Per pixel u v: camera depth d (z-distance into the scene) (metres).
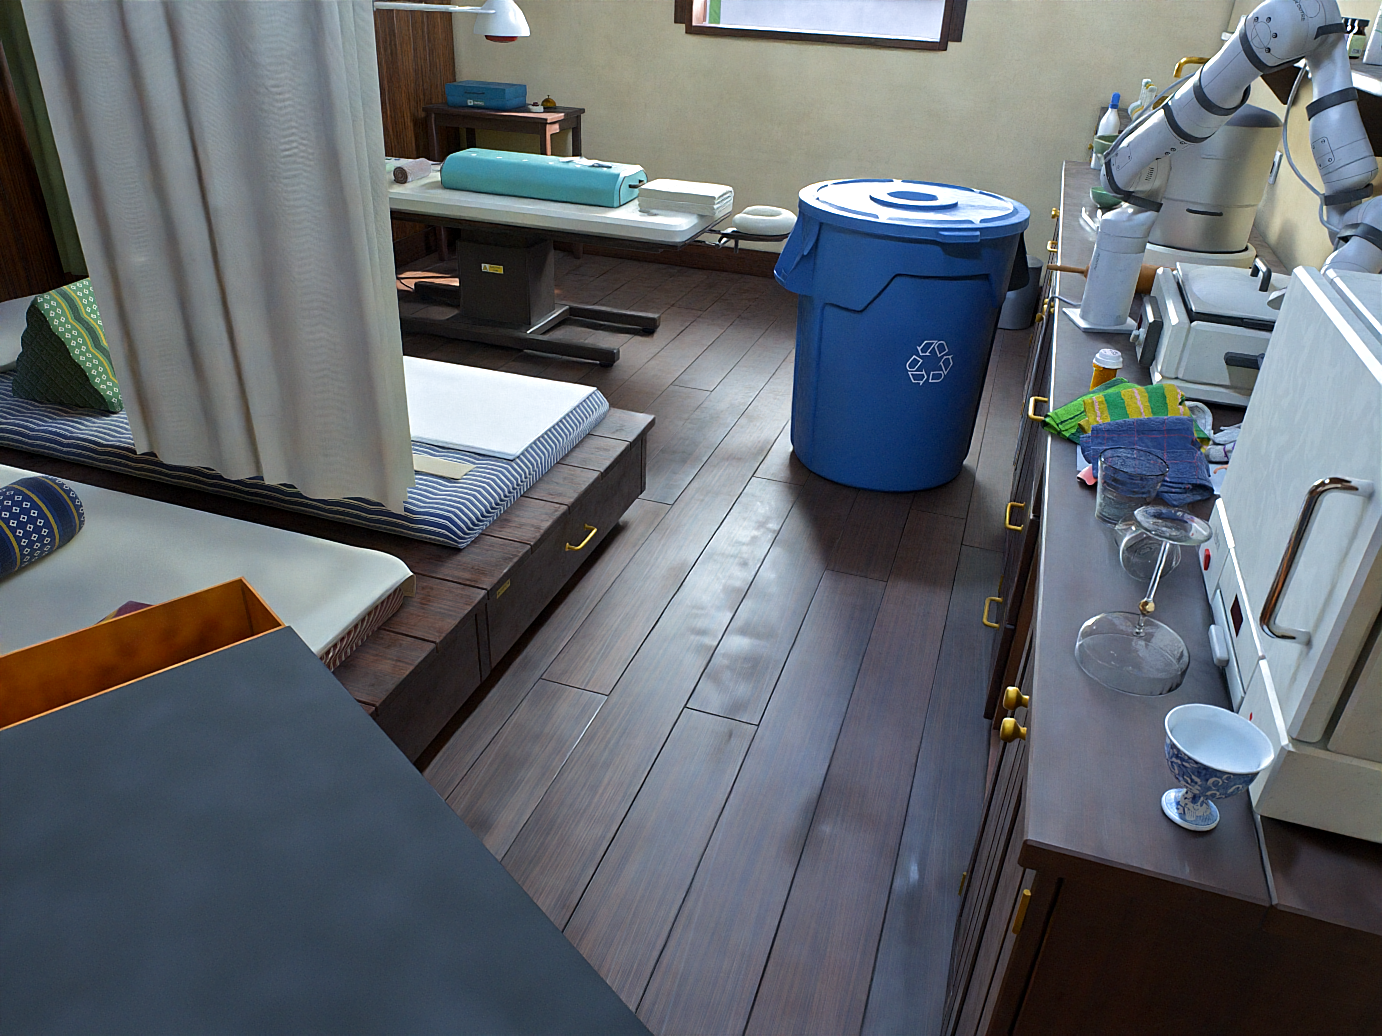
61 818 0.718
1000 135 4.662
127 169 1.815
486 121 4.921
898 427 3.058
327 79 1.592
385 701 1.767
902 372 2.965
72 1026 0.580
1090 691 0.955
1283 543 0.869
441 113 4.955
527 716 2.183
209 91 1.682
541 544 2.291
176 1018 0.588
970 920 1.395
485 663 2.175
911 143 4.803
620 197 3.815
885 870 1.847
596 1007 0.607
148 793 0.744
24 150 3.151
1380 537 0.677
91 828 0.712
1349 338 0.808
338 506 2.242
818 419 3.182
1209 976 0.815
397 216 3.978
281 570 1.955
